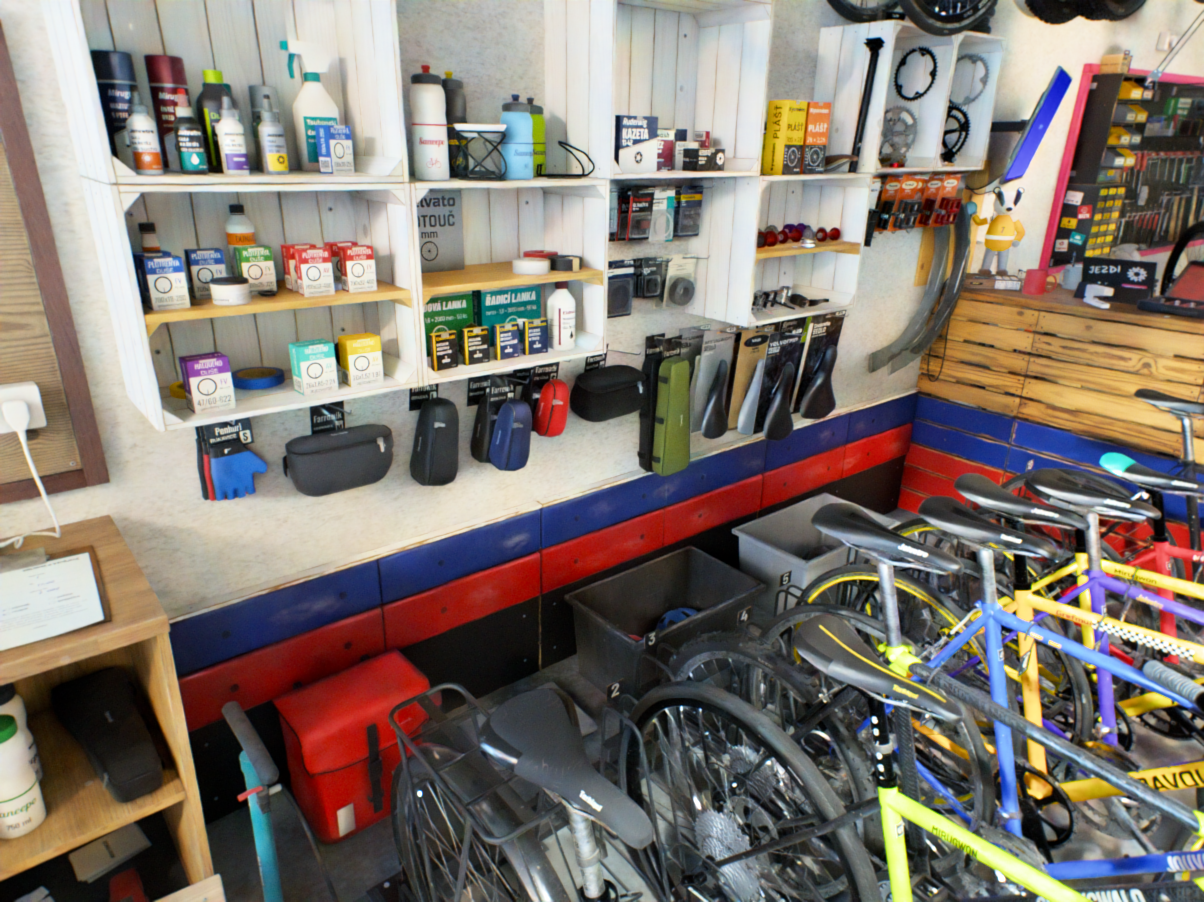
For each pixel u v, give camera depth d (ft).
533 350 6.854
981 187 11.233
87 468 5.575
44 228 5.055
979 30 9.320
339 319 6.425
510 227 7.157
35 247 5.055
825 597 9.996
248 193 5.758
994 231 11.555
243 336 6.010
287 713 6.383
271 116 5.033
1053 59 12.206
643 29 7.444
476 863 6.639
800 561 9.441
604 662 8.450
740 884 5.287
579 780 3.308
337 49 5.858
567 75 6.754
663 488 9.336
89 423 5.504
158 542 6.102
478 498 7.848
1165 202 16.339
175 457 6.001
